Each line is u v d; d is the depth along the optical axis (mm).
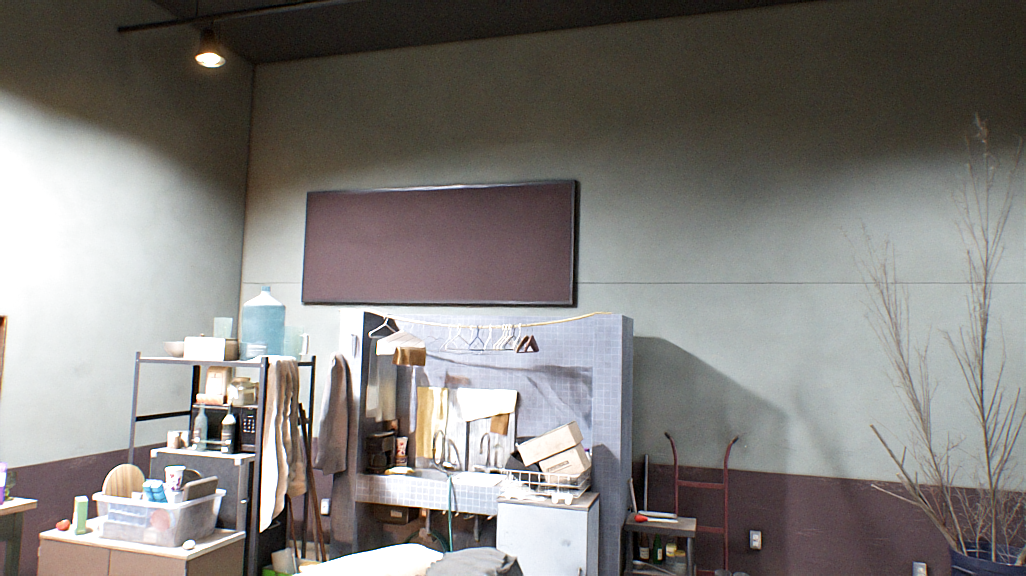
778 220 4946
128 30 4955
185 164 5617
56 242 4516
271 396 4039
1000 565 3928
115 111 4959
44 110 4433
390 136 5956
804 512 4712
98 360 4826
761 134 5035
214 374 4266
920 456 4548
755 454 4851
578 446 4105
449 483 4601
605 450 4337
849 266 4780
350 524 4817
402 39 5835
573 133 5465
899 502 4548
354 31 5708
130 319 5090
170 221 5463
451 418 5124
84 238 4717
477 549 2521
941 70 4719
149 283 5261
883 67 4831
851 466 4664
